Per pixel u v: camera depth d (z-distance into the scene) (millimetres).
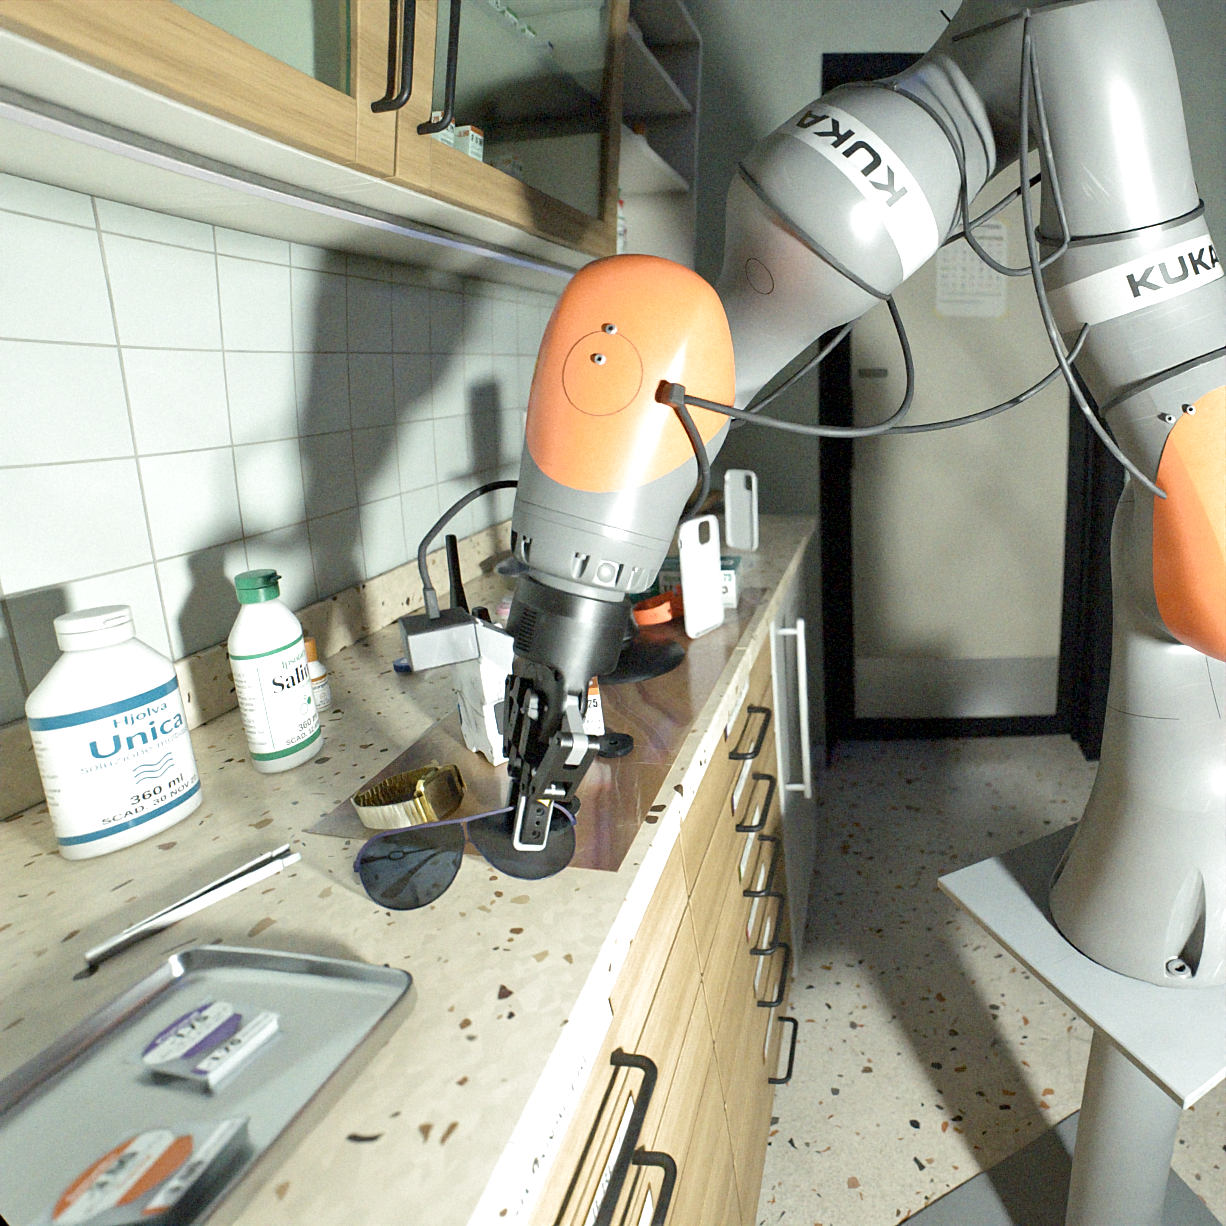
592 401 402
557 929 387
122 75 316
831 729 2350
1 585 446
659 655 809
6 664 449
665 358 411
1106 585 2201
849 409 2224
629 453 411
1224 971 531
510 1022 313
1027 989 1334
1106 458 2143
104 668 404
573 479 405
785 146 434
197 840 424
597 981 355
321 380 764
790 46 1943
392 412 917
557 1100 291
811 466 2127
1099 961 569
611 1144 386
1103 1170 663
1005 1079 1110
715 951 704
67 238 481
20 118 343
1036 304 2243
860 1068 1136
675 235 1600
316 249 737
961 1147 977
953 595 2371
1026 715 2443
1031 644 2404
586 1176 351
